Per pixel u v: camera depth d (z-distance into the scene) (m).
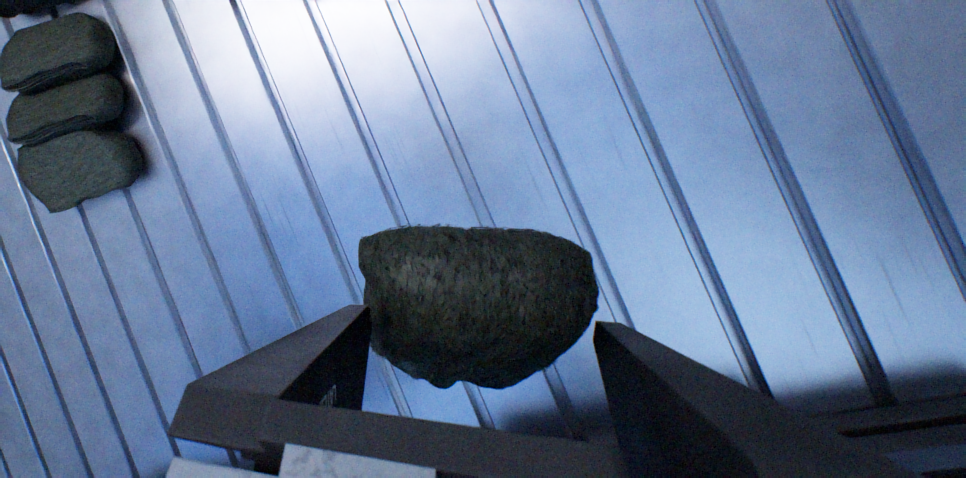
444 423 0.081
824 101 0.340
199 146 0.498
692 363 0.116
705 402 0.093
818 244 0.353
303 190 0.467
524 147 0.402
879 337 0.342
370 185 0.446
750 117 0.363
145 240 0.537
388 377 0.465
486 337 0.126
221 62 0.482
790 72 0.344
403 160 0.434
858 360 0.348
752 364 0.374
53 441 0.600
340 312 0.171
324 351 0.126
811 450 0.075
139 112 0.517
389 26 0.428
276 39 0.461
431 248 0.131
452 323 0.125
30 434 0.614
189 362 0.527
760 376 0.368
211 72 0.486
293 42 0.456
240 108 0.480
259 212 0.484
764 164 0.354
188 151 0.503
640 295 0.386
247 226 0.489
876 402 0.347
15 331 0.603
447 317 0.125
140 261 0.534
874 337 0.343
